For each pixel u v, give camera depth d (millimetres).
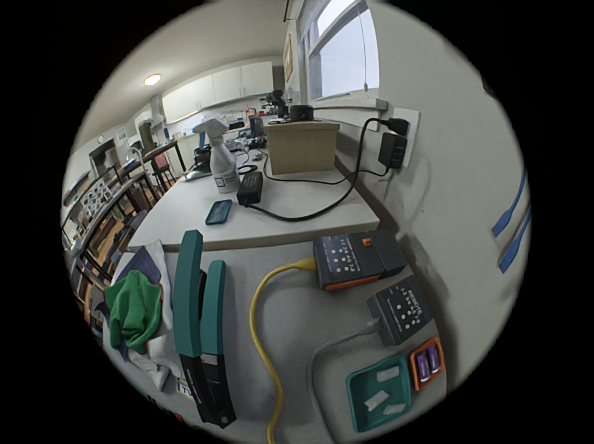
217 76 1580
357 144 374
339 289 145
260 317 124
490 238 53
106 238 1114
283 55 1597
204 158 423
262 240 218
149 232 224
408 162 199
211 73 1635
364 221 225
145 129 731
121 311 59
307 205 264
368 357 82
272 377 72
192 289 89
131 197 1006
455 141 90
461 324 63
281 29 699
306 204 266
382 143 219
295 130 297
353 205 259
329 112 489
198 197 317
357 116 311
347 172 484
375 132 276
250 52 1322
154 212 286
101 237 1050
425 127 136
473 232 85
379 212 330
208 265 172
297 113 293
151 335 66
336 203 257
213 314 111
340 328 112
